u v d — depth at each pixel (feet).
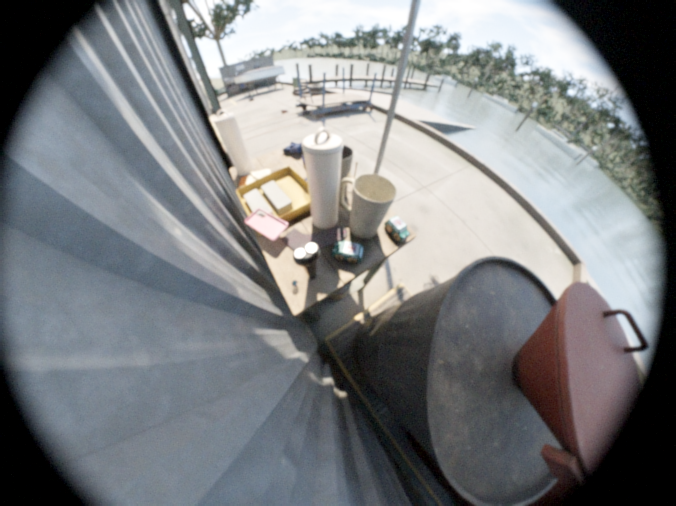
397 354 1.185
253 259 2.473
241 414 0.353
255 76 15.330
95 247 0.214
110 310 0.226
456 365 0.740
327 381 2.106
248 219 1.800
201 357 0.453
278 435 0.522
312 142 1.062
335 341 3.328
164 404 0.236
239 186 2.294
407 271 4.641
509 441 0.461
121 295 0.271
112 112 0.284
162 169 0.584
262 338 1.120
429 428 0.565
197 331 0.510
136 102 0.498
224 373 0.519
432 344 0.768
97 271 0.223
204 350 0.494
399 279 4.532
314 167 1.171
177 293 0.497
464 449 0.503
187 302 0.545
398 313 1.687
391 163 7.318
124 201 0.372
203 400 0.349
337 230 1.860
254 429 0.351
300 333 2.867
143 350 0.267
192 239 0.821
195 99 3.110
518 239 5.239
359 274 1.657
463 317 0.869
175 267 0.459
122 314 0.254
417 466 1.961
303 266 1.204
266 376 0.721
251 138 9.146
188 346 0.429
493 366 0.702
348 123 9.917
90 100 0.202
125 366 0.200
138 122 0.524
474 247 5.024
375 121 10.325
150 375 0.248
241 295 0.966
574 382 0.228
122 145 0.375
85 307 0.170
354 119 10.395
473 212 5.880
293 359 1.282
